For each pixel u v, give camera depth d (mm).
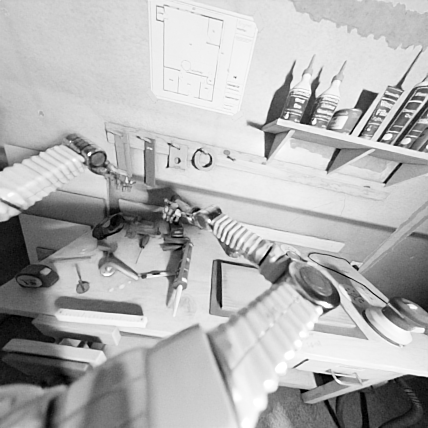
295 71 543
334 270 774
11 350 307
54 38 534
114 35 521
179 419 92
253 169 715
